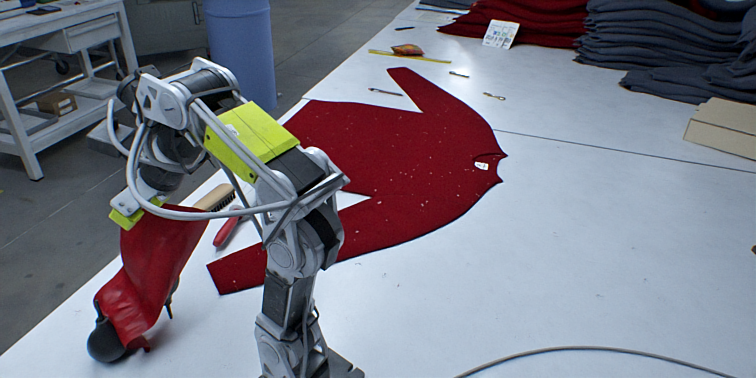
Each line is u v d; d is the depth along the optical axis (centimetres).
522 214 117.5
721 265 104.1
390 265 100.9
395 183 125.7
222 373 78.3
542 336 86.5
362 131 150.2
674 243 109.9
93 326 85.4
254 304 90.8
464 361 81.6
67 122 300.2
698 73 183.2
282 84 424.9
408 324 87.9
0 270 223.4
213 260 100.6
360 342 84.2
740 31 188.6
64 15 279.9
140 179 63.0
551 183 129.8
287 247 52.5
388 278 97.7
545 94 182.6
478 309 91.5
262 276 95.8
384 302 92.2
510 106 172.2
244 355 81.3
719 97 174.2
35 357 79.7
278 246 53.1
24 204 266.5
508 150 144.6
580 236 111.0
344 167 131.7
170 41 445.2
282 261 54.0
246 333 85.1
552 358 82.7
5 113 262.3
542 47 232.7
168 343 82.9
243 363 80.0
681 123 164.5
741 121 148.3
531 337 86.3
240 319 87.7
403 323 88.1
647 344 85.8
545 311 91.5
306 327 66.7
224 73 56.4
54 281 218.6
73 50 291.0
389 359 81.5
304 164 52.7
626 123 163.1
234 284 93.7
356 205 117.1
